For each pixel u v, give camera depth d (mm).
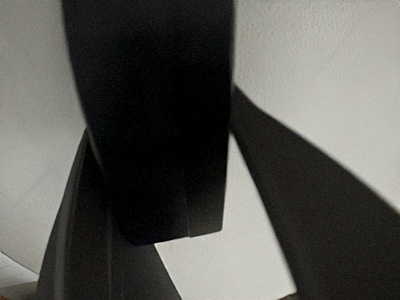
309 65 93
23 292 173
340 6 76
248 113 52
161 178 59
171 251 159
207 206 70
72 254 53
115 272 64
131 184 58
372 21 83
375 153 152
